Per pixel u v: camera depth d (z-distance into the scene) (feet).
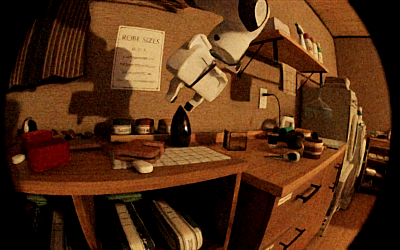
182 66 0.934
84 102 1.821
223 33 1.076
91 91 1.852
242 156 2.079
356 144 3.885
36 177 0.610
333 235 3.096
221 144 2.707
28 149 0.636
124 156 1.129
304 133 2.693
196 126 2.696
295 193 1.514
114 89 2.008
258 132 3.362
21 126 1.320
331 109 3.560
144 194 1.962
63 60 1.388
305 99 4.260
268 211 1.324
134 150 1.140
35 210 0.985
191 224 1.445
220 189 1.512
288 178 1.367
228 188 1.423
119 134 1.691
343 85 3.320
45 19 1.087
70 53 1.430
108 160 1.126
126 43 1.985
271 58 3.378
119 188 0.846
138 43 2.069
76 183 0.714
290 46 2.457
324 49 5.686
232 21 1.019
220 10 0.923
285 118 3.275
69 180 0.712
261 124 3.506
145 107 2.255
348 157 3.409
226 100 2.940
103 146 1.467
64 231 0.938
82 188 0.733
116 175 0.903
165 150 1.523
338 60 6.848
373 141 4.648
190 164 1.222
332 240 2.900
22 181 0.514
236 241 1.615
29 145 0.673
